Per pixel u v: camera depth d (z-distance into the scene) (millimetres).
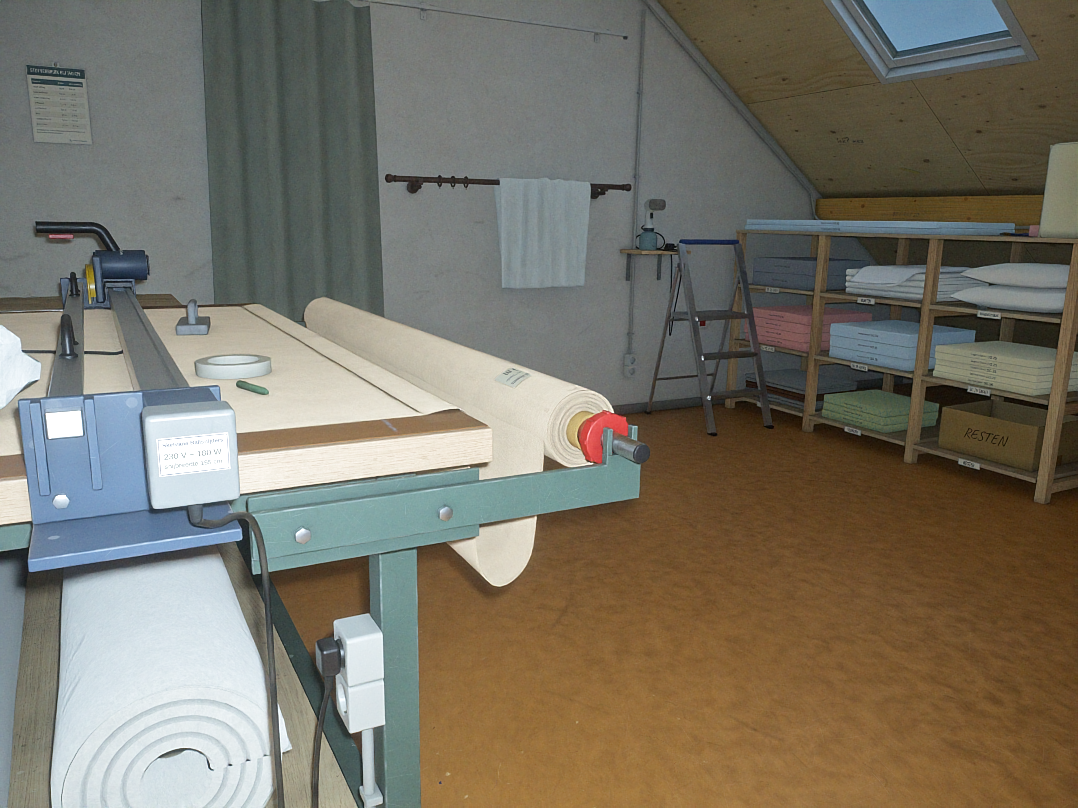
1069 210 3441
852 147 4797
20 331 1697
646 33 4634
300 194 3825
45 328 1743
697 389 5314
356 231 3959
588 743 1876
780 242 5387
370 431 959
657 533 3147
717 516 3340
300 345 1577
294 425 976
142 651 1160
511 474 1217
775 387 5000
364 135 3955
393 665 1088
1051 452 3504
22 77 3367
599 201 4710
